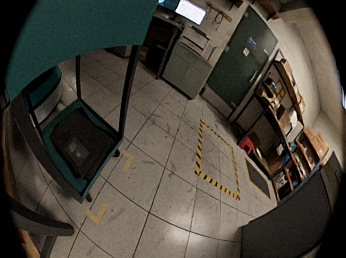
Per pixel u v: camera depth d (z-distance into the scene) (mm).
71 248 176
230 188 949
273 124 1335
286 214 322
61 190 297
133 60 296
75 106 487
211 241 540
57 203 245
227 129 1831
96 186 445
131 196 524
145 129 861
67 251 148
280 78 1181
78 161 332
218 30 1319
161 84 1504
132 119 851
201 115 1547
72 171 319
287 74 874
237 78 1648
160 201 589
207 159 1030
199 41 1156
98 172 382
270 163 1777
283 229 280
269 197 1353
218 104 2058
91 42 114
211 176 918
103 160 443
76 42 83
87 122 454
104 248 288
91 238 280
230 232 632
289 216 284
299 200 248
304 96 901
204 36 1106
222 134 1570
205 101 2051
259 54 1211
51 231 85
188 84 1512
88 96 727
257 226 545
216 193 826
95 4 68
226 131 1743
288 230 229
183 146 967
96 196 417
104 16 101
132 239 389
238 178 1126
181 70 1432
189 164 876
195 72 1387
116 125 736
